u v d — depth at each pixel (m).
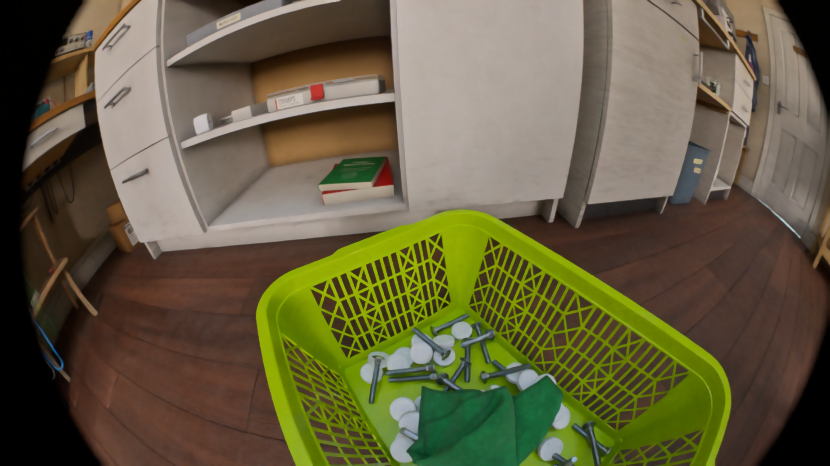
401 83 0.437
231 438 0.196
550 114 0.506
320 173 0.828
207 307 0.422
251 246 0.639
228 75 0.583
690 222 0.657
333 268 0.297
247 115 0.480
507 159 0.556
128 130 0.303
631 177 0.580
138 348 0.253
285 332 0.234
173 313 0.381
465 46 0.411
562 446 0.204
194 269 0.532
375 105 0.913
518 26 0.392
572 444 0.211
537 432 0.210
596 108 0.498
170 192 0.441
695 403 0.105
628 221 0.690
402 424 0.239
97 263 0.424
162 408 0.174
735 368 0.167
